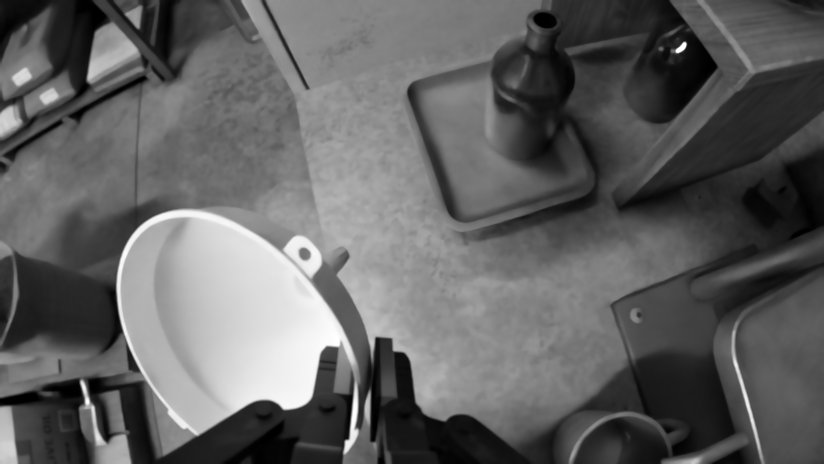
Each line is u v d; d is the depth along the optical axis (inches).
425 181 17.20
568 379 14.09
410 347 15.21
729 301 9.70
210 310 7.56
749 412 7.79
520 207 15.46
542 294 15.20
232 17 25.25
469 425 4.37
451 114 17.88
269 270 8.00
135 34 53.72
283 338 8.06
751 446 7.73
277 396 7.41
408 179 17.32
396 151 17.80
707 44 7.72
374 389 5.24
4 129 59.63
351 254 16.62
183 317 7.26
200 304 7.42
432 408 14.41
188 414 6.76
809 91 8.87
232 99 62.34
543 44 11.36
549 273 15.41
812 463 7.40
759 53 6.75
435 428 4.60
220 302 7.65
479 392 14.39
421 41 30.37
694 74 13.02
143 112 64.74
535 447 13.49
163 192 58.62
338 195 17.49
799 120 11.36
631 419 11.37
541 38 11.07
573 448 10.49
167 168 59.94
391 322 15.59
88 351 43.51
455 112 17.89
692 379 12.92
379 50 30.18
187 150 60.43
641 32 18.24
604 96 17.49
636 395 13.52
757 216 14.81
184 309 7.25
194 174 58.78
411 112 17.33
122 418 44.11
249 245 7.09
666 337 13.57
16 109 59.16
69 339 39.33
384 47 30.01
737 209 15.05
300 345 7.93
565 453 11.23
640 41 18.28
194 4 72.55
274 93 61.47
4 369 48.31
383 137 18.10
